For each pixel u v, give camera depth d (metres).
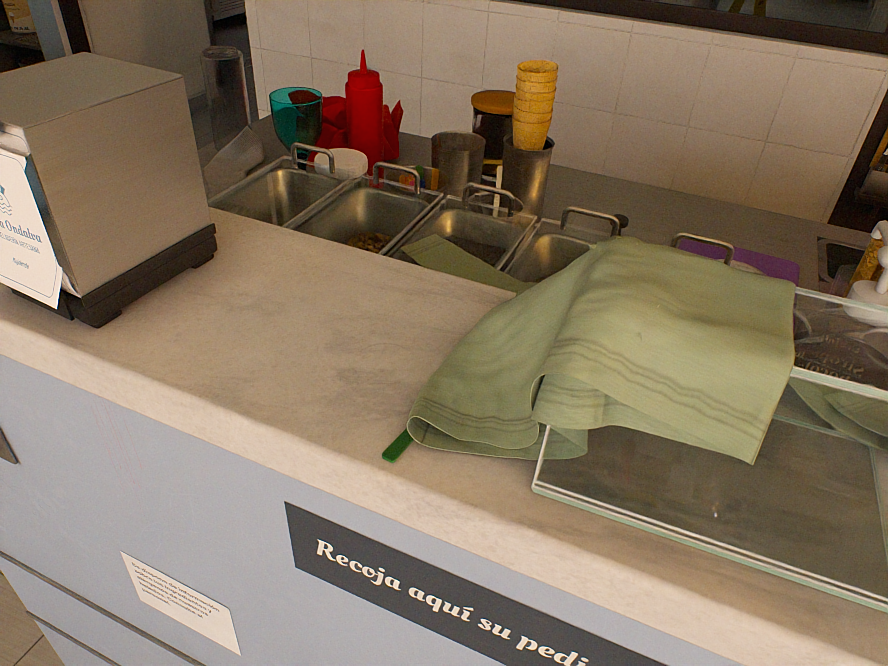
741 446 0.307
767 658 0.321
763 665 0.326
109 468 0.602
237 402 0.417
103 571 0.779
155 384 0.428
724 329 0.318
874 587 0.321
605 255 0.356
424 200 0.760
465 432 0.400
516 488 0.372
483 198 0.852
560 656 0.455
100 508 0.668
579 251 0.720
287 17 2.331
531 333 0.419
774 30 1.778
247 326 0.480
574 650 0.443
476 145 0.991
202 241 0.532
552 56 2.026
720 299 0.341
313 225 0.721
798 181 1.926
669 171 2.069
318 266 0.549
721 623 0.321
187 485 0.553
